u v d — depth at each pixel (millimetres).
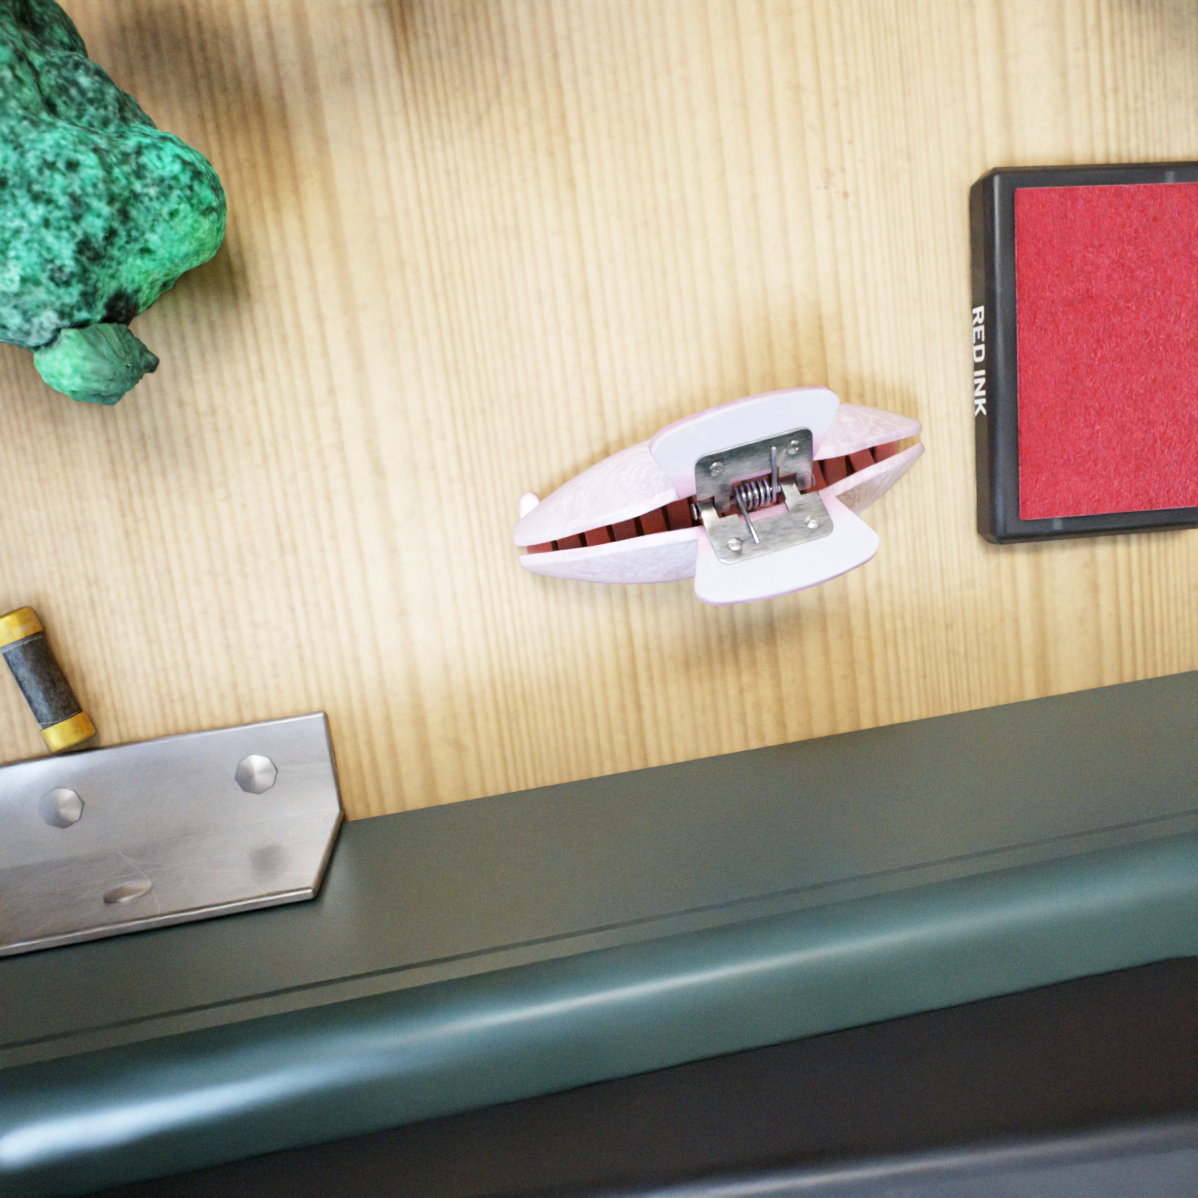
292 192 231
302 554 241
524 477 246
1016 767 220
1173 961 166
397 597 245
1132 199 246
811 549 209
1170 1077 139
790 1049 157
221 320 232
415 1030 158
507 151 237
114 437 232
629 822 219
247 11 226
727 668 259
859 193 250
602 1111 148
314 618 243
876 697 266
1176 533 272
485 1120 150
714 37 241
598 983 162
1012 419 249
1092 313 248
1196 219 249
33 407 229
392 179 234
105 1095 152
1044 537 256
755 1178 133
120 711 239
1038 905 170
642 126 241
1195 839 177
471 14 232
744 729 261
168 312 231
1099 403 251
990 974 167
